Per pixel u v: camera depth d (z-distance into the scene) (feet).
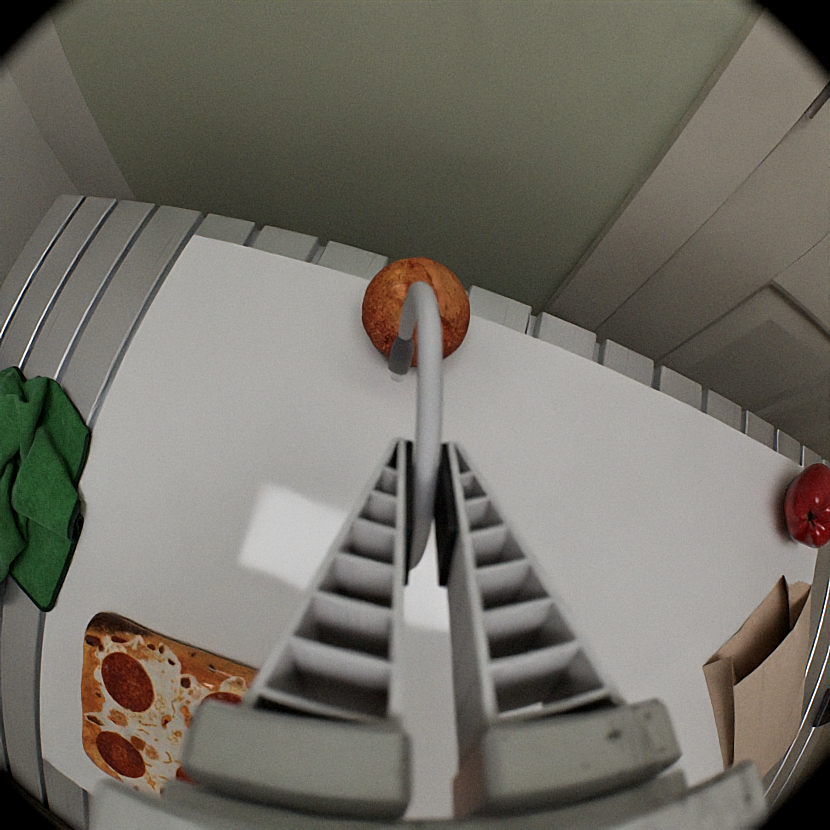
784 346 1.274
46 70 0.779
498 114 0.943
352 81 0.945
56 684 0.692
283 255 1.067
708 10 0.380
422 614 0.869
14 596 0.745
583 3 0.530
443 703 0.817
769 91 0.451
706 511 0.988
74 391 0.918
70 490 0.800
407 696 0.816
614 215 1.122
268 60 0.893
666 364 1.841
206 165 1.416
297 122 1.139
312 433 0.947
